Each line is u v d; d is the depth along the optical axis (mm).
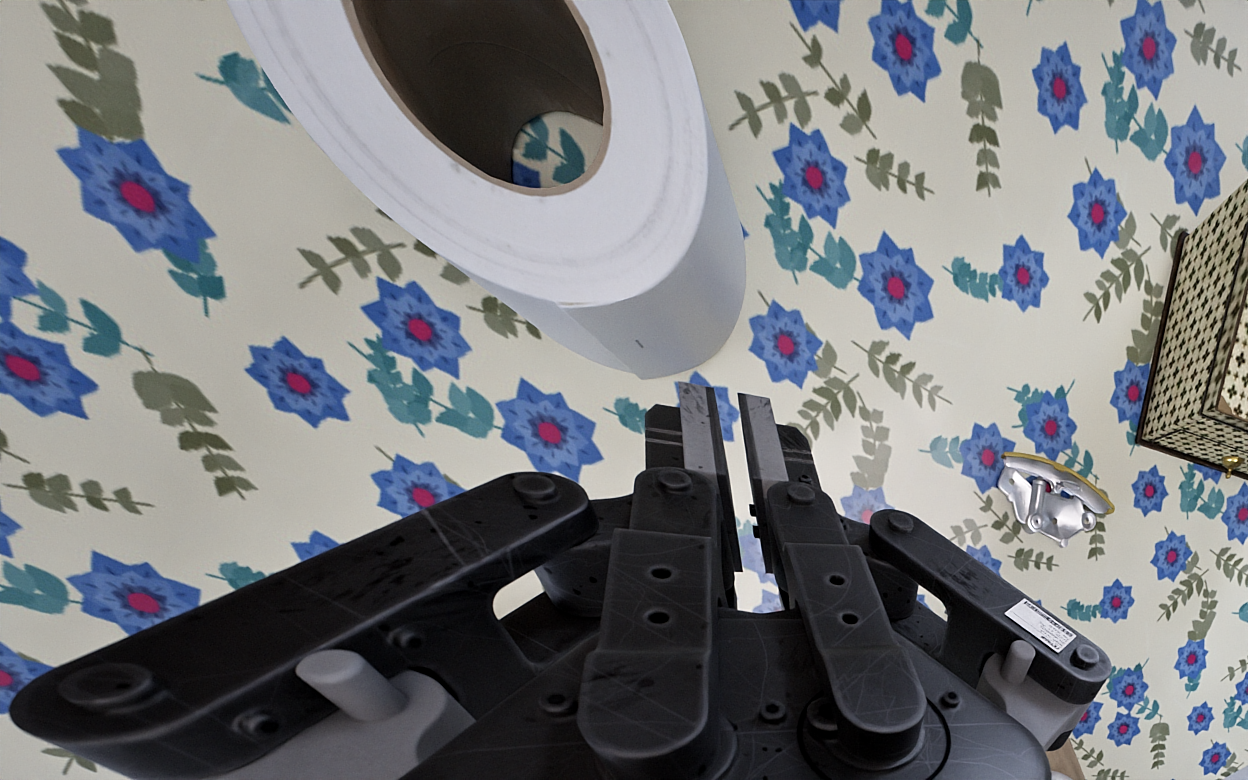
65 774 309
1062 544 437
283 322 268
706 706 57
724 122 288
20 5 214
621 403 321
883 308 344
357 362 281
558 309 236
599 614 88
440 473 308
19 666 286
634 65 208
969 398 381
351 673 54
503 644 73
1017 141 331
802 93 293
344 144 194
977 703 82
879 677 67
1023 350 380
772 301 325
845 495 381
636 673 56
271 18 179
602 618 61
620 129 214
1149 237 376
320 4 181
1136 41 330
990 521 421
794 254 319
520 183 274
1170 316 394
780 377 341
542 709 59
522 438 314
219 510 287
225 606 53
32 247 237
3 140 224
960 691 82
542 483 74
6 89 220
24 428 255
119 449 267
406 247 271
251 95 239
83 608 285
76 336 250
